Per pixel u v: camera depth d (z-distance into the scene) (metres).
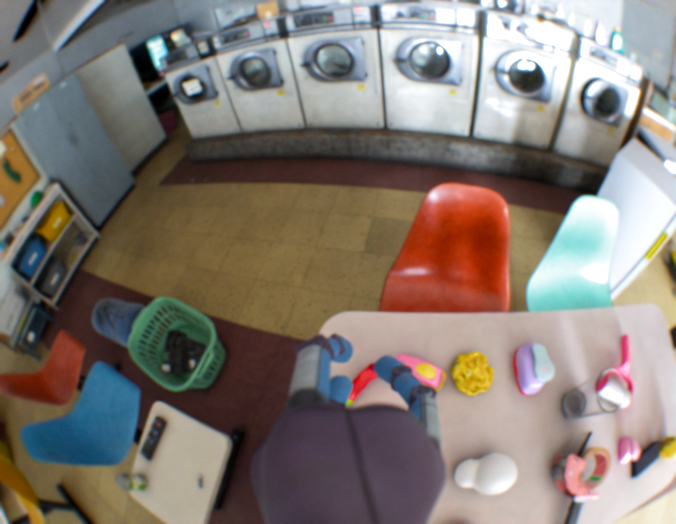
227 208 2.158
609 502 0.233
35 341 1.456
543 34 1.056
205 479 0.661
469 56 1.425
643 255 0.815
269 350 1.404
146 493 0.606
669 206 0.580
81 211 2.141
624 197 0.828
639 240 0.811
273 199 2.129
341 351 0.190
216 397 1.270
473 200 0.782
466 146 1.892
